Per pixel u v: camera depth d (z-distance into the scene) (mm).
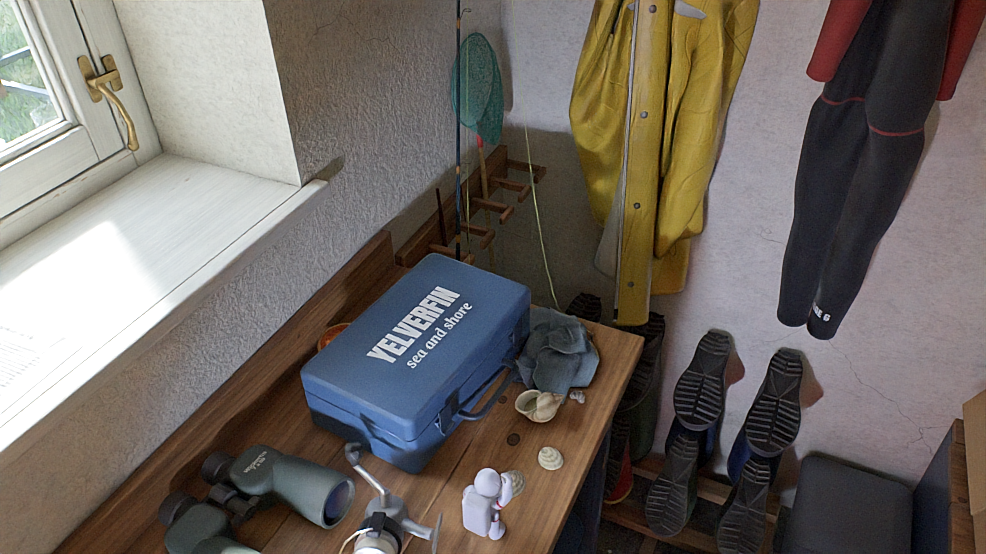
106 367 748
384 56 1110
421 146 1288
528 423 989
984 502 1192
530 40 1449
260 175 1031
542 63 1466
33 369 742
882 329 1479
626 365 1070
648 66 1220
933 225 1315
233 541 809
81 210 972
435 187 1378
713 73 1213
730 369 1710
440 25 1239
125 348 766
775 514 1787
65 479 772
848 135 1235
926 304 1407
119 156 1026
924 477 1621
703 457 1746
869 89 1150
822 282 1399
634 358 1082
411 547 850
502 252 1798
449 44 1284
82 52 935
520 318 1034
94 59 954
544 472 927
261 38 884
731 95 1312
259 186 1010
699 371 1555
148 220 950
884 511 1578
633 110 1266
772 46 1259
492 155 1558
